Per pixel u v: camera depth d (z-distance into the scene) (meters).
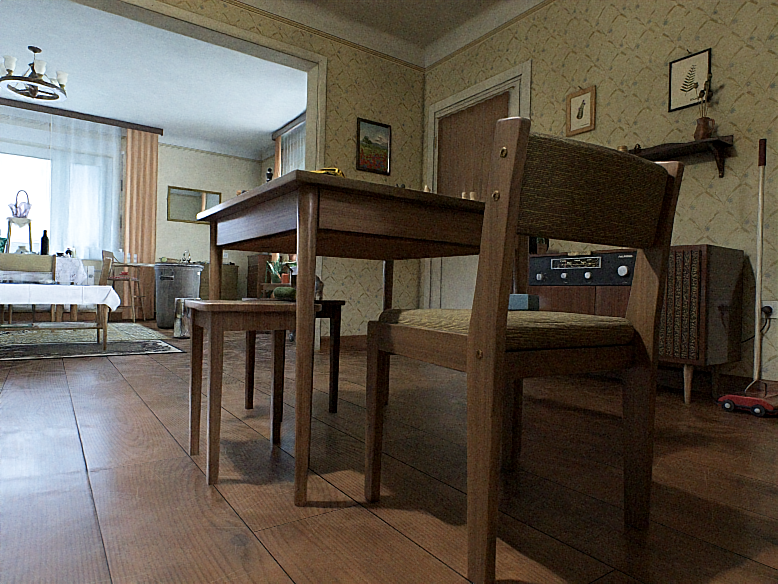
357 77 4.211
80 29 4.366
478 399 0.827
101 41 4.572
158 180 7.235
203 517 1.047
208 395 1.226
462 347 0.867
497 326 0.796
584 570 0.881
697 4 2.683
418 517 1.073
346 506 1.118
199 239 7.579
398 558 0.905
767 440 1.736
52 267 4.834
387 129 4.386
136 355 3.449
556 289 2.848
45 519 1.020
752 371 2.442
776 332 2.365
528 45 3.628
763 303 2.403
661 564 0.908
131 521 1.021
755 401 2.114
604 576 0.864
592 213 0.855
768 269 2.396
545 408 2.143
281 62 3.989
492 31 3.929
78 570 0.842
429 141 4.530
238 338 4.793
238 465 1.360
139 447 1.490
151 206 7.016
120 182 6.954
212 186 7.678
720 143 2.497
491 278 0.806
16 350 3.503
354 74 4.194
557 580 0.848
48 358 3.180
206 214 1.627
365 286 4.291
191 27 3.486
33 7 4.036
